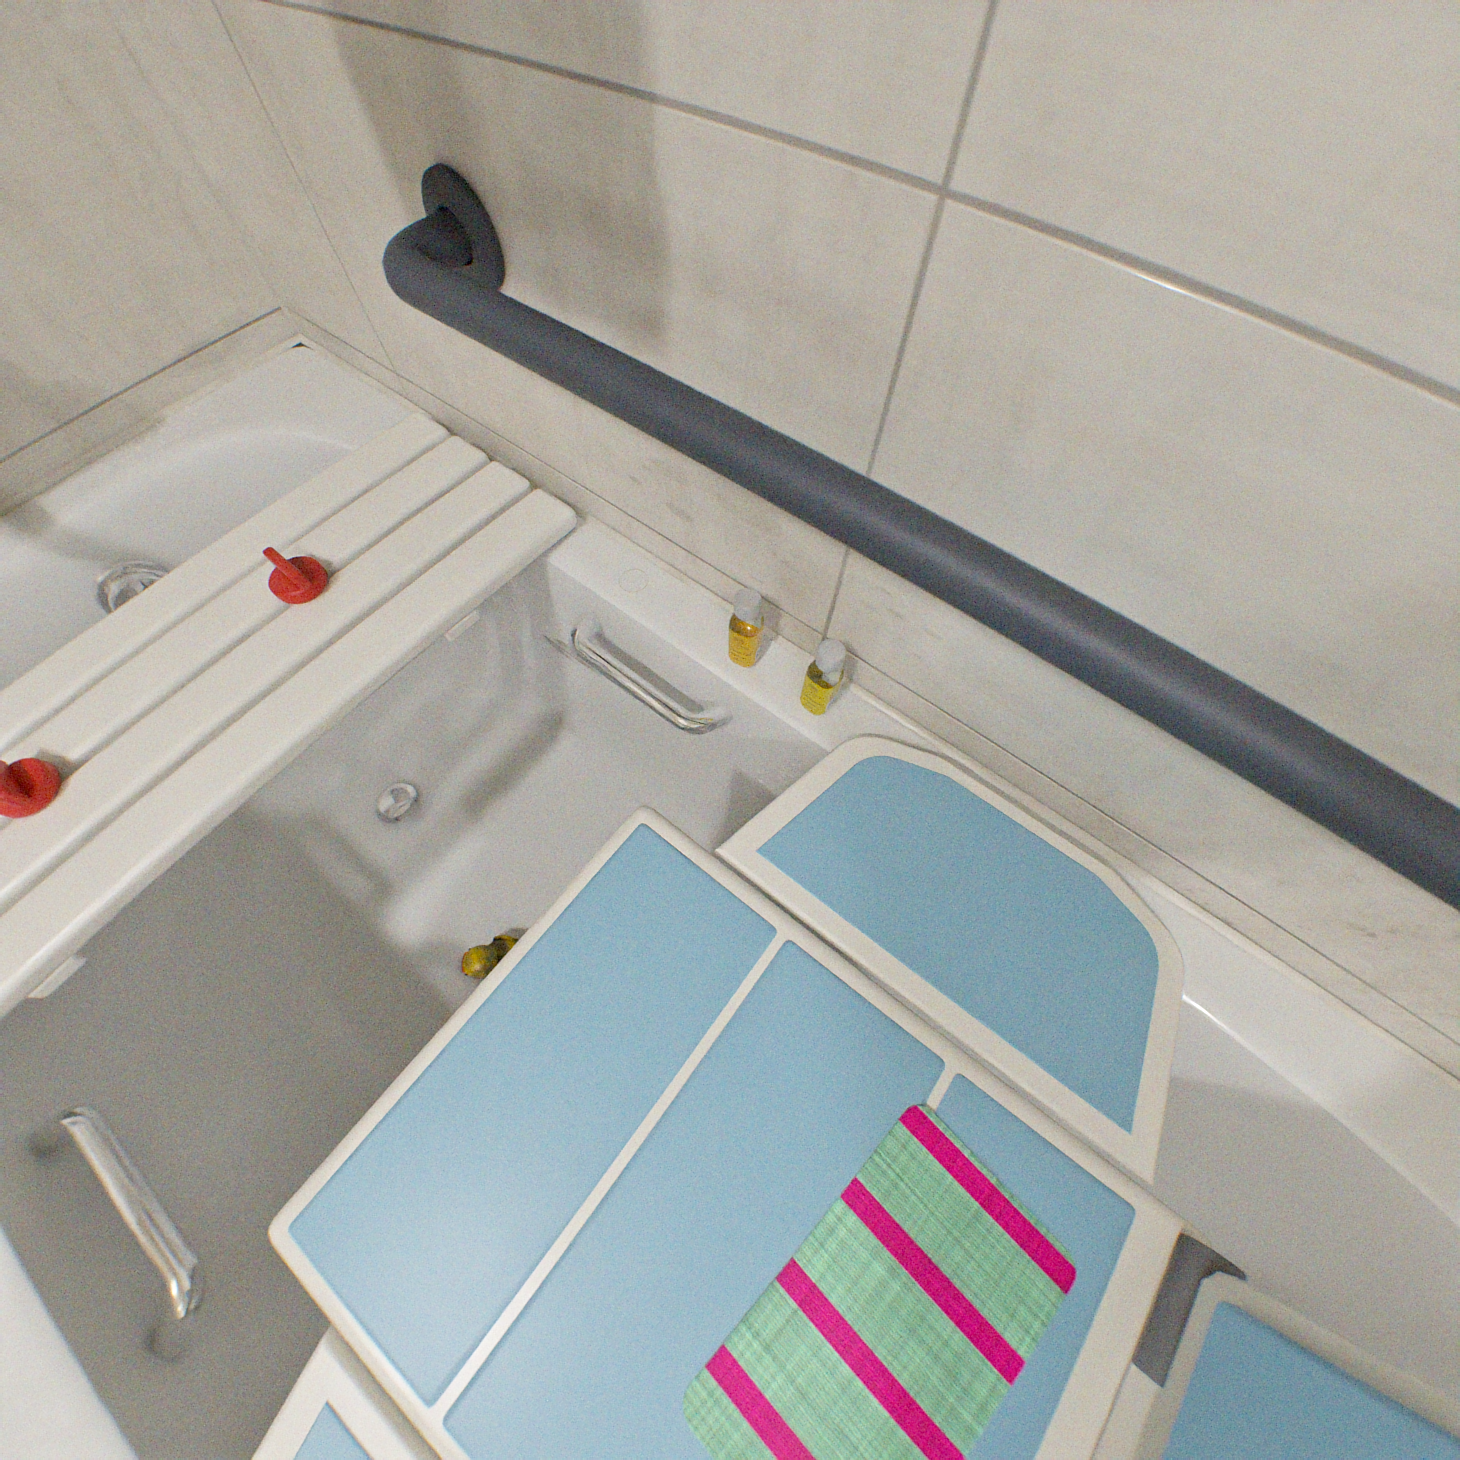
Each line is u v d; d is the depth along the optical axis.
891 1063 0.355
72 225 0.509
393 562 0.521
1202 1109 0.478
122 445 0.630
